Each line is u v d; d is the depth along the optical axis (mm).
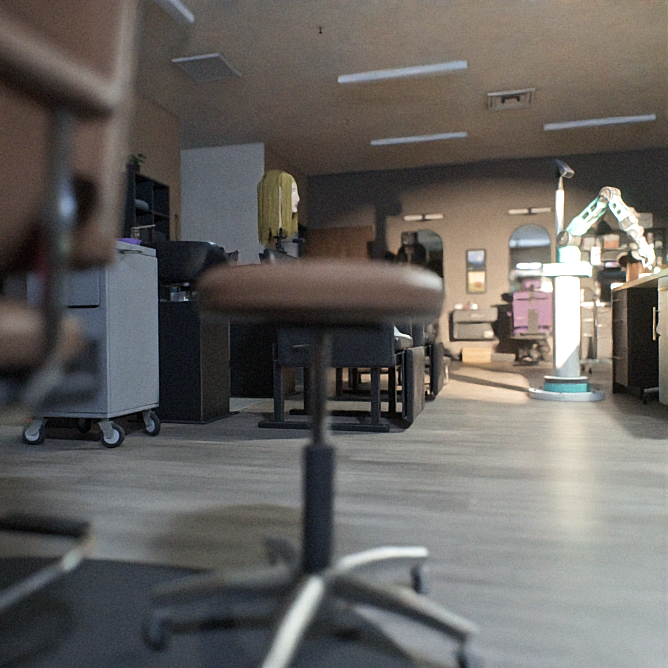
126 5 713
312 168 8990
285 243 9551
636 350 3912
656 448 2343
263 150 7710
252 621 967
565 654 871
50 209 538
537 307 7290
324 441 879
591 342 7930
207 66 5449
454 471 1998
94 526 1468
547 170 8516
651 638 913
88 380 653
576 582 1117
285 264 730
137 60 5361
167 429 2921
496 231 8707
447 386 4971
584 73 5731
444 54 5305
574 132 7458
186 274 3080
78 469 2084
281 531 1418
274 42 5053
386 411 3264
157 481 1905
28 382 532
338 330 811
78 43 692
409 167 8989
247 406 3759
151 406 2725
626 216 3674
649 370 3893
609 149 8185
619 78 5855
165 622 871
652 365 3888
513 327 7811
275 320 804
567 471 1982
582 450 2319
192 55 5275
